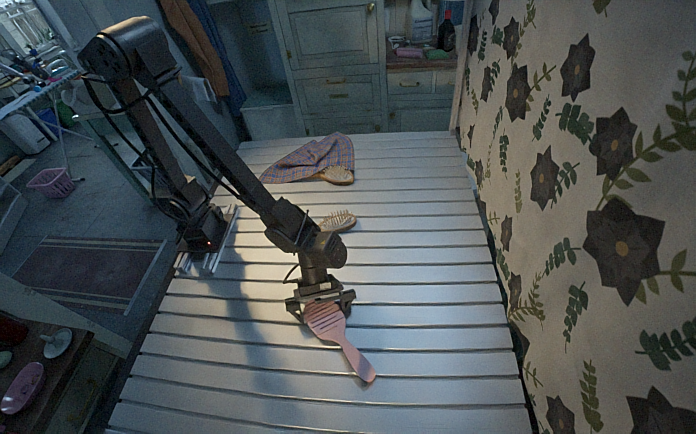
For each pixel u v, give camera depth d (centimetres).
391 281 69.6
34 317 89.8
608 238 31.6
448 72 158.1
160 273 187.1
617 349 29.0
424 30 169.4
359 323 63.5
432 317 62.5
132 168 209.9
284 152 109.8
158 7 149.1
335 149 107.1
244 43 200.5
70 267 198.1
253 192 51.6
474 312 62.0
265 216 55.1
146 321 68.5
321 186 94.7
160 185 228.8
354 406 53.3
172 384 58.5
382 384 54.5
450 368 54.9
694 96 20.0
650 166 24.9
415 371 55.4
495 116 68.5
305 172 97.4
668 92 22.3
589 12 32.7
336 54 157.1
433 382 53.6
